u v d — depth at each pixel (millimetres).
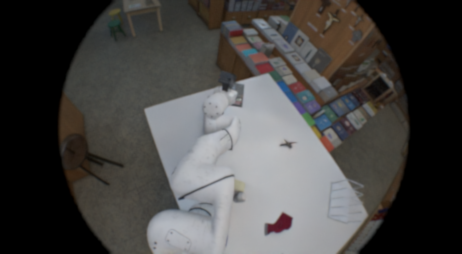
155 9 2372
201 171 321
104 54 2270
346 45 1439
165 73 2300
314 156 1118
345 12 1290
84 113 1759
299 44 1905
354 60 1682
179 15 3150
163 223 294
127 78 2132
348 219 936
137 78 2164
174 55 2518
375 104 2004
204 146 398
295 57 1911
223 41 2162
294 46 1976
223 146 454
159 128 994
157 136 967
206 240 274
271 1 3056
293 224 870
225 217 293
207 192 304
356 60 1722
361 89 2069
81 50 2234
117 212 1375
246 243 783
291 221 875
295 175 1021
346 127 1588
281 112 1253
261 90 1326
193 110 1105
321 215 923
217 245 272
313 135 1207
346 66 1724
